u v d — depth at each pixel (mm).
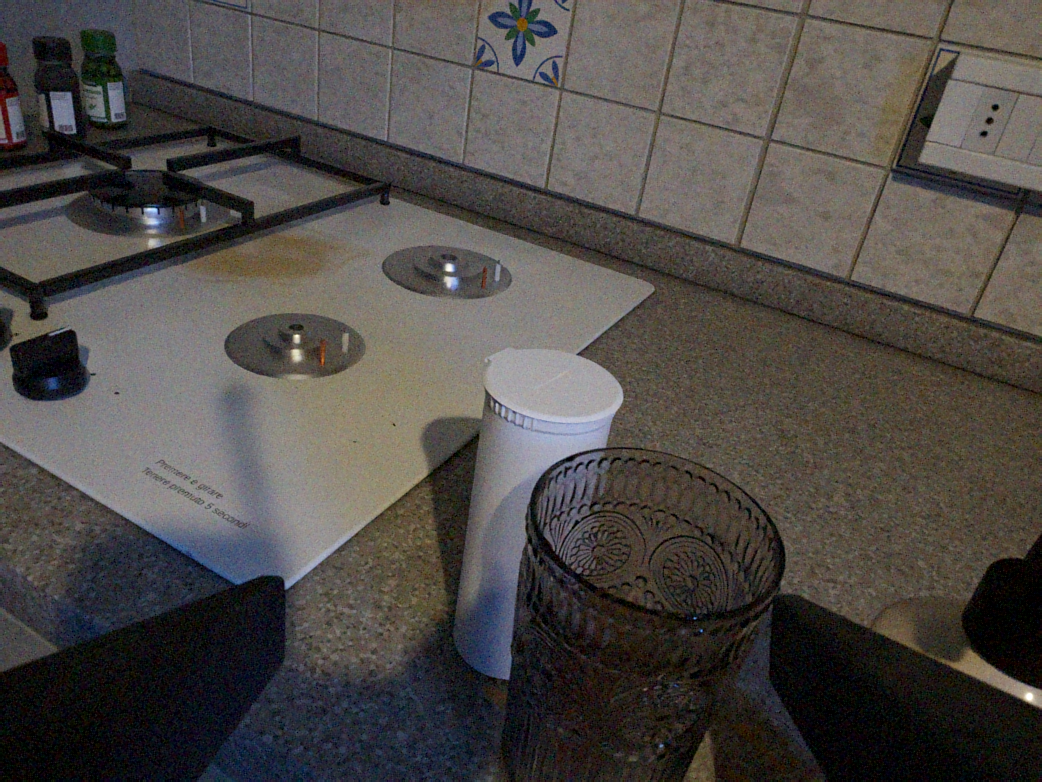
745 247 750
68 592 355
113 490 409
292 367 531
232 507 410
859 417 593
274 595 116
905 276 691
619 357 624
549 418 277
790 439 552
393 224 795
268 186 842
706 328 693
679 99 728
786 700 110
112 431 450
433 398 526
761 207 729
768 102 692
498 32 790
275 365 530
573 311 674
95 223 691
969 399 643
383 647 353
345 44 883
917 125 644
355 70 890
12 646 488
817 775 255
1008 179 597
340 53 891
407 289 667
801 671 103
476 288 681
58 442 436
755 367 641
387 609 372
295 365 533
